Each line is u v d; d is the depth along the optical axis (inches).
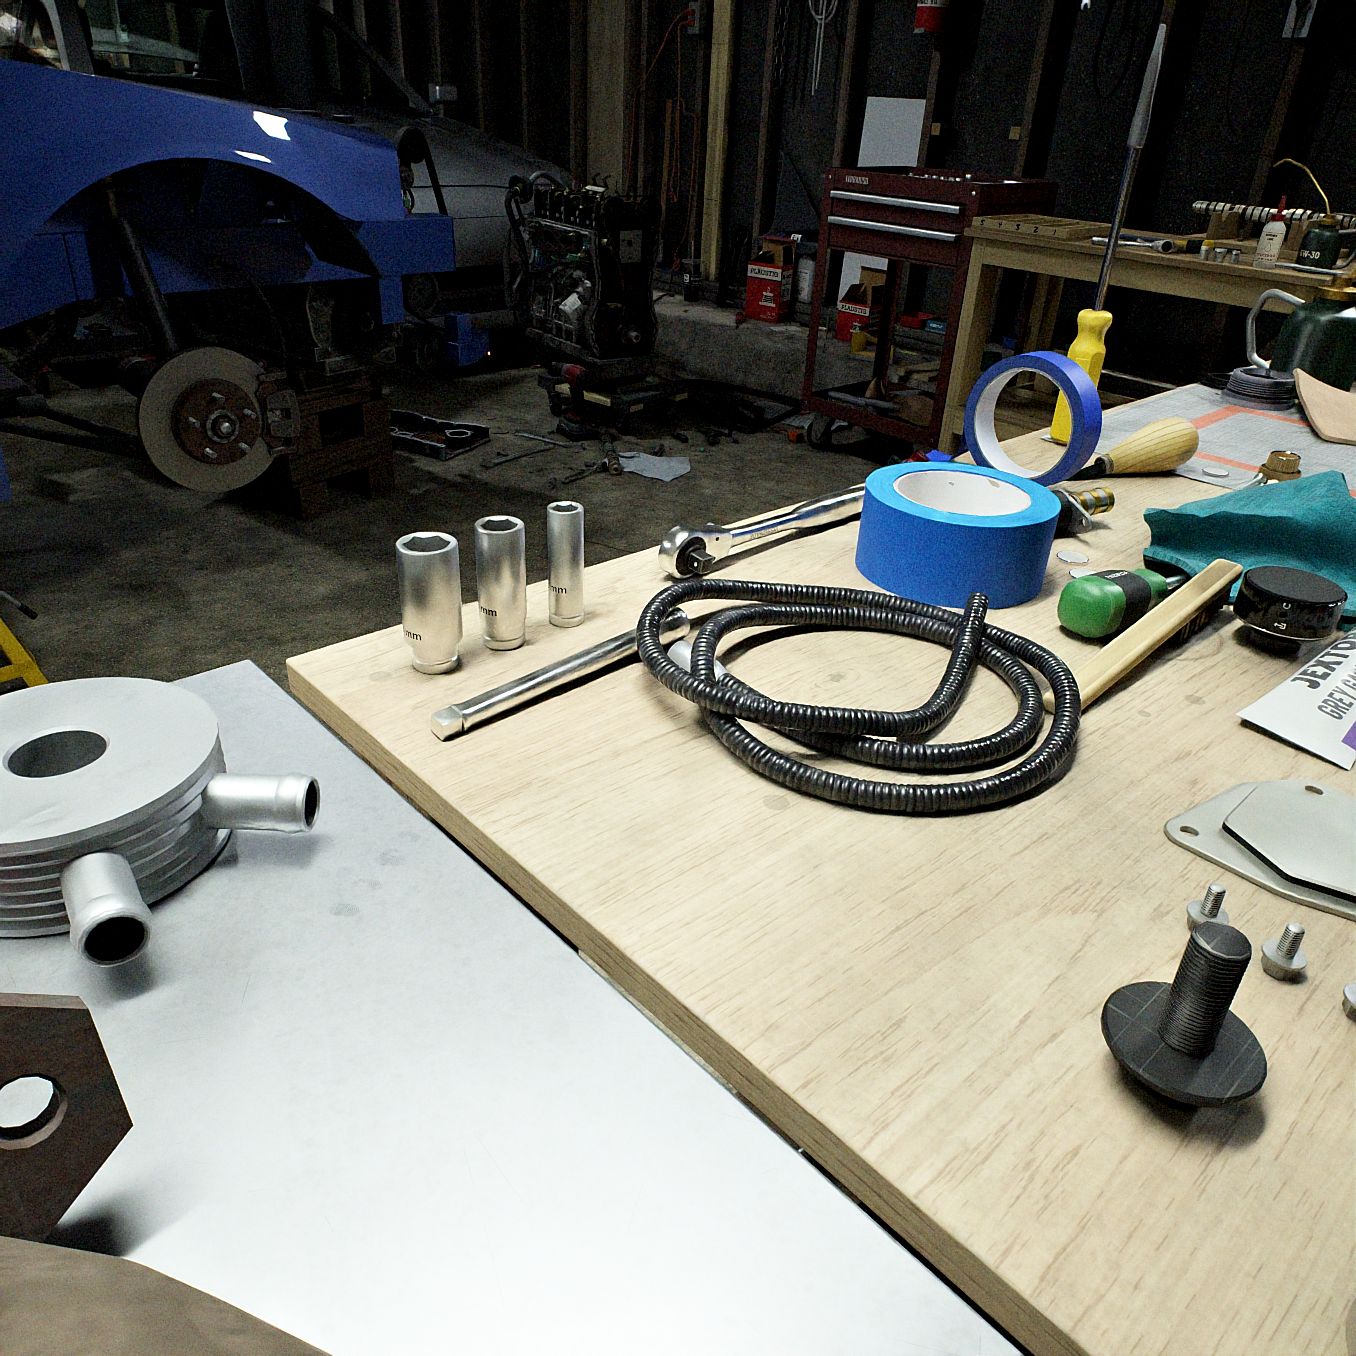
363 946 10.43
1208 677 21.26
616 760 17.69
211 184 79.26
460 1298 7.48
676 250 193.47
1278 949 13.89
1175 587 25.20
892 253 120.50
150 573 96.99
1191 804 17.34
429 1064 9.23
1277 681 21.24
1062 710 18.39
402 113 190.94
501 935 10.65
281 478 108.55
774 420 147.46
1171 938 14.51
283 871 11.35
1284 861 15.67
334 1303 7.41
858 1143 11.45
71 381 152.55
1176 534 26.75
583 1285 7.60
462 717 17.98
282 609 91.81
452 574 19.09
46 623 87.59
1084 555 26.49
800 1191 8.32
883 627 22.22
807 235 175.96
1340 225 98.65
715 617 20.28
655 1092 9.08
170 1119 8.63
